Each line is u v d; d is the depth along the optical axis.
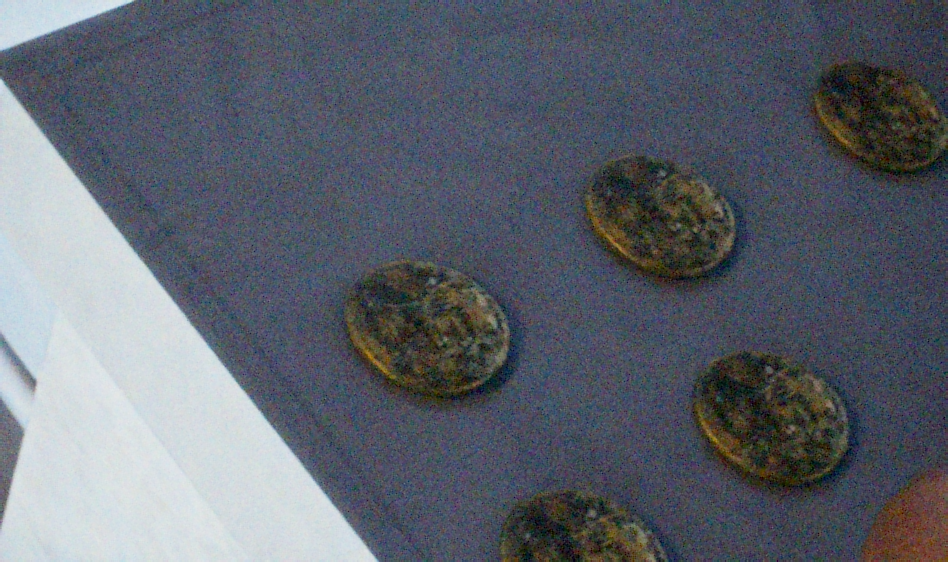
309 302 0.407
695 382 0.417
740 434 0.412
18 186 0.432
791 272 0.442
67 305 0.435
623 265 0.432
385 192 0.427
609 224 0.432
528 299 0.421
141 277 0.410
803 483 0.411
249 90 0.432
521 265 0.425
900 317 0.443
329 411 0.395
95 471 0.511
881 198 0.460
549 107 0.450
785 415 0.416
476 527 0.390
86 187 0.409
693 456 0.411
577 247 0.431
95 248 0.418
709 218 0.439
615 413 0.412
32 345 1.128
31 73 0.420
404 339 0.404
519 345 0.415
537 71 0.455
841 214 0.455
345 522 0.388
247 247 0.411
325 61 0.441
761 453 0.411
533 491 0.397
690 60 0.468
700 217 0.439
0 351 1.162
